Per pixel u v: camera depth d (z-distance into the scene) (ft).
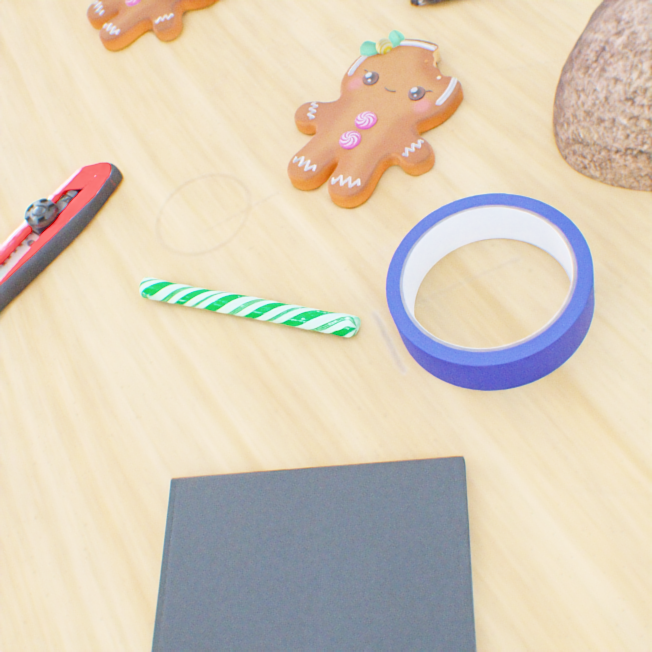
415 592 1.132
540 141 1.483
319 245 1.506
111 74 1.925
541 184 1.436
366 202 1.525
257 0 1.910
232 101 1.764
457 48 1.655
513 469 1.202
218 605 1.201
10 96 1.991
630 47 1.231
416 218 1.475
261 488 1.266
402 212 1.491
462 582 1.121
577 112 1.335
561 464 1.187
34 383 1.533
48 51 2.039
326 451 1.299
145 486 1.359
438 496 1.183
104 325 1.555
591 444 1.189
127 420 1.434
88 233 1.688
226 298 1.456
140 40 1.959
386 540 1.175
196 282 1.544
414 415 1.288
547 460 1.195
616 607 1.076
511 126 1.518
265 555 1.215
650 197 1.363
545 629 1.087
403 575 1.146
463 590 1.116
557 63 1.562
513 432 1.230
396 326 1.291
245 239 1.563
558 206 1.404
